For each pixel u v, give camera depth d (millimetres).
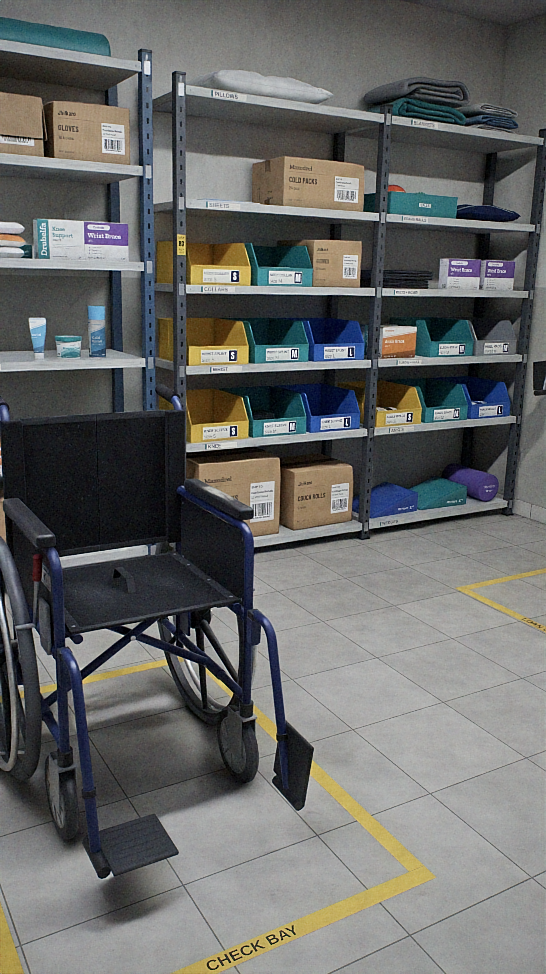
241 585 1923
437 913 1638
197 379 3769
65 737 1735
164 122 3425
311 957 1524
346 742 2231
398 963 1516
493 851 1820
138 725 2287
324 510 3870
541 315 4184
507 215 4025
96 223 3027
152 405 3237
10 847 1793
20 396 3386
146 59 2924
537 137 3938
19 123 2804
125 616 1778
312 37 3669
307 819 1911
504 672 2654
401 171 4065
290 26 3605
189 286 3225
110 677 2552
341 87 3797
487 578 3486
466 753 2194
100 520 2112
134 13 3267
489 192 4307
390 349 3842
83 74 2996
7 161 2775
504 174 4300
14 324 3309
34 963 1495
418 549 3835
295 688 2515
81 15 3171
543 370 3941
